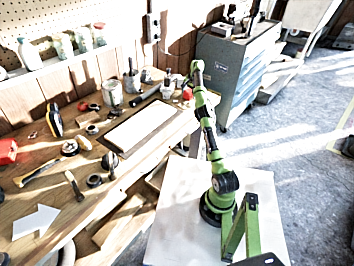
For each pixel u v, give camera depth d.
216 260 0.947
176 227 1.035
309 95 3.084
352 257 1.693
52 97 1.267
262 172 1.268
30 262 0.780
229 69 2.020
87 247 1.423
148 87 1.518
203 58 2.133
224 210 0.991
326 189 2.047
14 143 1.082
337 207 1.934
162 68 1.908
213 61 2.082
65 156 1.027
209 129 0.999
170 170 1.259
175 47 1.924
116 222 1.493
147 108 1.316
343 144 2.446
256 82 2.511
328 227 1.813
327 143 2.449
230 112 2.271
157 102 1.361
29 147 1.111
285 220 1.828
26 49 0.985
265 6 3.059
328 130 2.595
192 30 2.008
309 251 1.684
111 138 1.133
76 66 1.295
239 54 1.895
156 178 1.780
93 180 0.983
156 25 1.549
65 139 1.154
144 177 1.789
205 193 1.110
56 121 1.105
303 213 1.877
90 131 1.167
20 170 1.016
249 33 1.907
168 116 1.283
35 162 1.048
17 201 0.913
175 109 1.316
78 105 1.292
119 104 1.353
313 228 1.798
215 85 2.200
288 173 2.152
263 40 2.060
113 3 1.276
